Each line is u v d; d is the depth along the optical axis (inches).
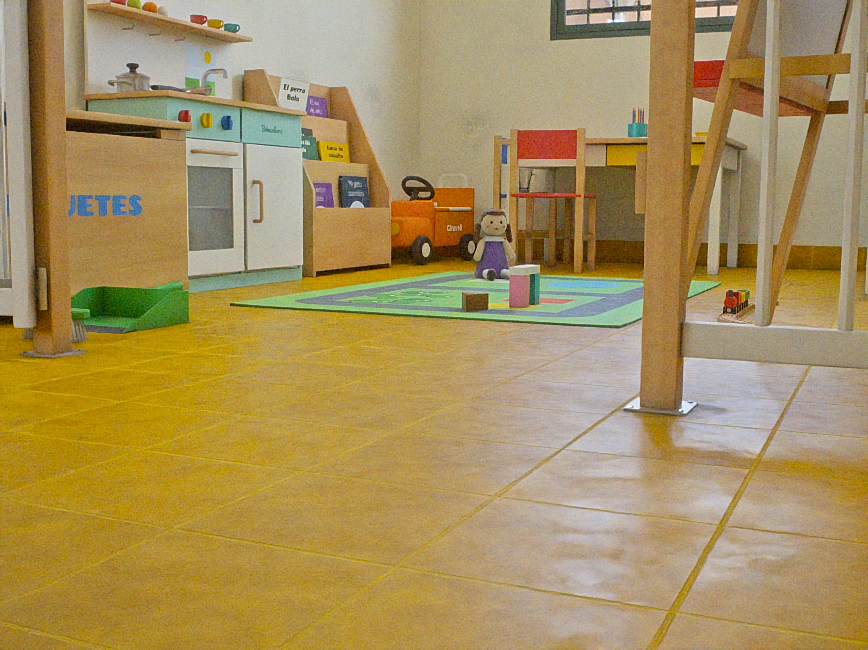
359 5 172.44
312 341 76.66
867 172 165.29
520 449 43.64
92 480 38.08
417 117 195.44
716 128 54.63
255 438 45.19
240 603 26.58
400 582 28.21
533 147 154.84
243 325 86.10
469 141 192.70
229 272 123.21
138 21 121.16
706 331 50.97
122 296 90.20
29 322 66.94
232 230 122.47
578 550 30.94
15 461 40.67
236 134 122.20
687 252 52.01
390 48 183.66
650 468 40.64
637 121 179.59
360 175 158.84
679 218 50.45
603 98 181.59
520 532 32.61
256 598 26.94
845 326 48.36
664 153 50.40
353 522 33.48
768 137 48.90
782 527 33.22
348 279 137.93
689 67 49.98
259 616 25.76
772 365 67.06
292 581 28.19
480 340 78.07
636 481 38.71
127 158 96.58
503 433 46.64
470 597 27.17
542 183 187.79
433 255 197.61
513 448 43.80
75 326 75.83
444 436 45.94
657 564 29.76
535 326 87.24
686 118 49.97
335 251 146.18
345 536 32.06
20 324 67.02
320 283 130.82
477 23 189.63
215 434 45.87
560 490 37.43
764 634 24.87
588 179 184.24
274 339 77.58
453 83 192.79
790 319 94.39
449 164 194.82
